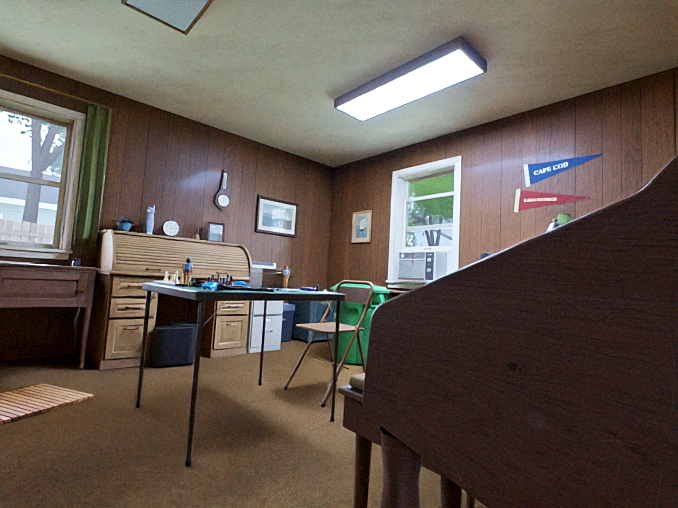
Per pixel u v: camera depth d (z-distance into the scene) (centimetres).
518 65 263.4
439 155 394.5
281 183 465.0
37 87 300.8
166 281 204.8
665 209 23.1
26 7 231.4
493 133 351.1
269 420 195.0
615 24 218.3
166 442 163.7
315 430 185.4
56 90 304.2
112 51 273.5
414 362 36.0
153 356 287.1
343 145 438.9
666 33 223.5
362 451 82.7
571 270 26.7
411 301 37.0
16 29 253.8
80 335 317.2
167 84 317.6
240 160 426.1
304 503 124.9
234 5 219.8
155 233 360.8
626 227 24.5
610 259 25.0
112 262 277.3
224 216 411.0
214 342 331.4
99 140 325.9
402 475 37.5
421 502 129.1
